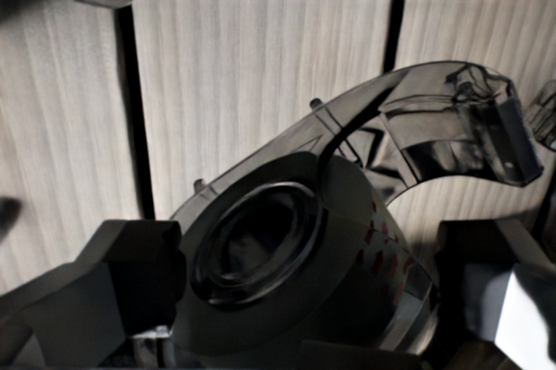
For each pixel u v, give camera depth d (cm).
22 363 6.5
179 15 18.8
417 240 27.6
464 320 8.9
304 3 19.5
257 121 21.8
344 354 5.3
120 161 21.5
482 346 28.0
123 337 9.2
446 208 26.8
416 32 21.1
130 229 9.4
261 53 20.3
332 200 10.5
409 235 27.3
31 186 21.3
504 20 21.7
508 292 8.4
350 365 5.1
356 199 10.0
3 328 6.9
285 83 21.1
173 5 18.6
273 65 20.6
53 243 23.0
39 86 19.1
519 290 8.2
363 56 21.2
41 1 17.6
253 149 22.5
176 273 9.9
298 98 21.6
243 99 21.1
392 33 22.1
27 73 18.8
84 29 18.4
